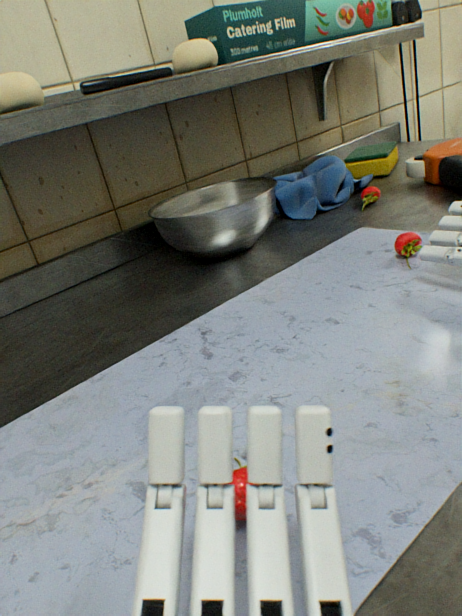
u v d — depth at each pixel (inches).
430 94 51.37
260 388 14.86
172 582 6.41
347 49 32.40
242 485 10.03
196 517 7.02
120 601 9.43
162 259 29.95
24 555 11.04
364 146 39.60
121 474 12.78
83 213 30.27
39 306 27.25
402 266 20.56
